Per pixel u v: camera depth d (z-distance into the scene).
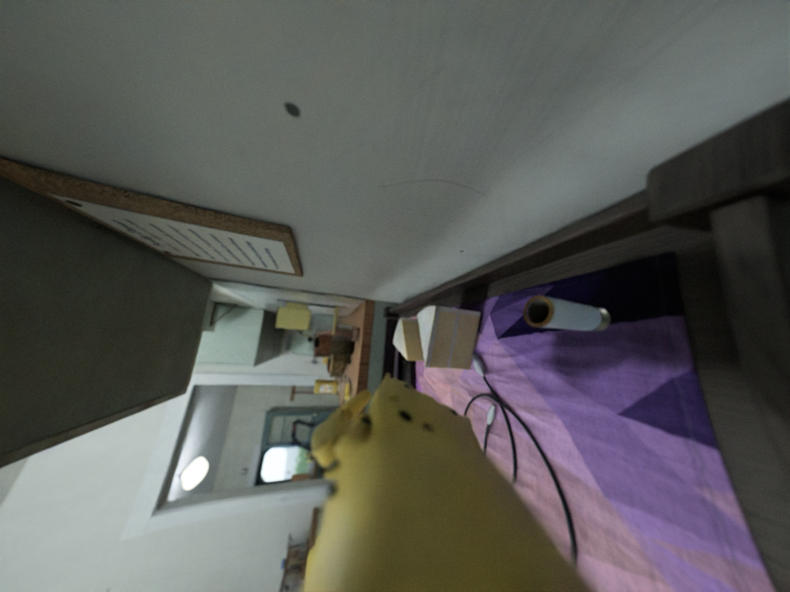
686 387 0.173
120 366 0.486
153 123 0.211
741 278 0.136
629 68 0.149
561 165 0.212
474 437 0.147
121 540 1.840
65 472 1.828
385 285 0.670
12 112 0.230
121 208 0.334
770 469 0.151
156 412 1.976
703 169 0.147
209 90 0.177
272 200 0.298
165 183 0.289
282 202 0.300
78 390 0.424
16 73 0.197
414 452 0.071
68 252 0.379
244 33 0.144
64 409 0.412
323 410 5.582
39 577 1.767
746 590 0.158
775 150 0.131
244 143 0.216
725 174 0.140
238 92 0.174
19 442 0.375
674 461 0.176
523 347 0.296
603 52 0.142
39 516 1.786
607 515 0.207
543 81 0.153
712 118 0.179
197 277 0.688
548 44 0.138
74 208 0.352
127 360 0.499
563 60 0.144
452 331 0.373
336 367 1.042
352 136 0.197
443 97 0.163
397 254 0.437
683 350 0.176
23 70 0.193
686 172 0.152
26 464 1.797
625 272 0.209
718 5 0.132
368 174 0.238
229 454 5.162
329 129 0.193
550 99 0.162
